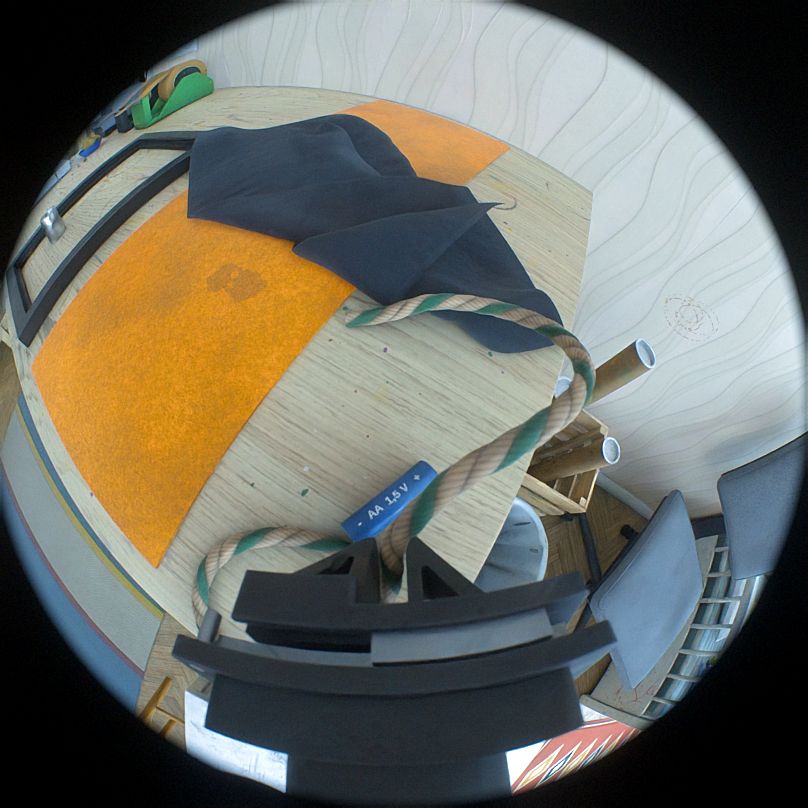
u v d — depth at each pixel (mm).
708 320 347
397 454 161
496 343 185
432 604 62
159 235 184
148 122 268
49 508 580
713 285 296
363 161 235
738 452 461
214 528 132
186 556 123
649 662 397
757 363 298
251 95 329
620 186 299
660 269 358
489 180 274
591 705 586
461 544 150
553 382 194
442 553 147
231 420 150
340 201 211
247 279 180
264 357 165
